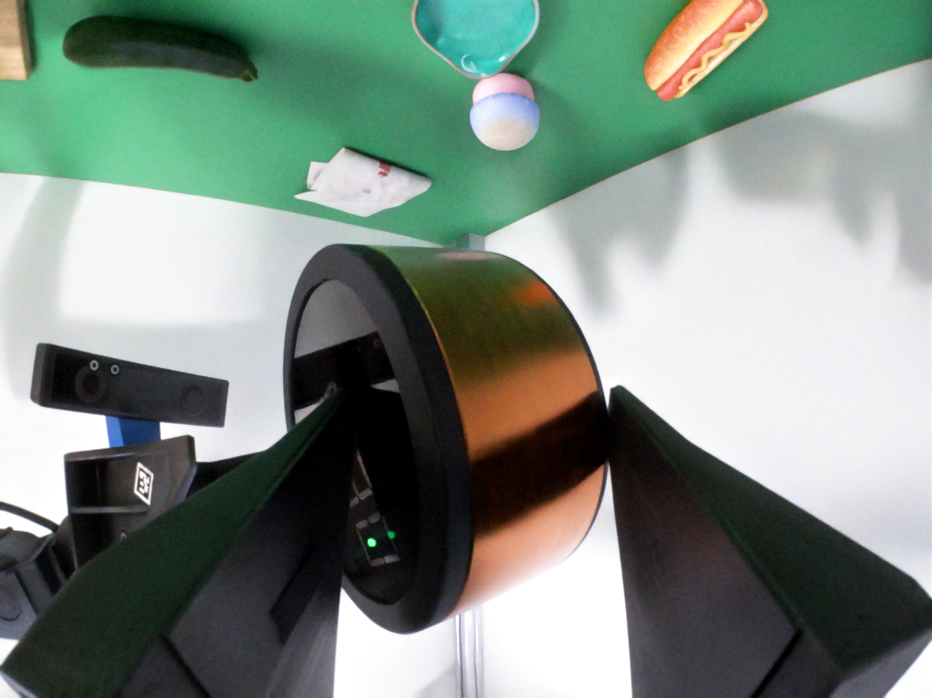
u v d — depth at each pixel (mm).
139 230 529
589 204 644
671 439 72
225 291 608
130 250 519
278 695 52
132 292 518
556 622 618
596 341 621
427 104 454
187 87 362
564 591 616
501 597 720
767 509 51
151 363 526
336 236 735
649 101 437
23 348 402
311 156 536
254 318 632
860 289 343
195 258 583
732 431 453
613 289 603
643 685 66
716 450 466
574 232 665
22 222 404
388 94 431
